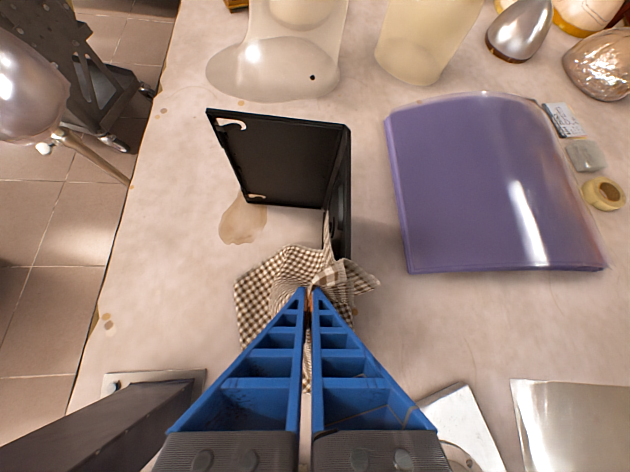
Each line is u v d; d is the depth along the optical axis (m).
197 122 0.427
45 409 0.802
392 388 0.068
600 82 0.547
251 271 0.344
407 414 0.063
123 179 0.662
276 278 0.303
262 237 0.367
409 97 0.507
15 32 0.721
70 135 0.498
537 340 0.359
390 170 0.437
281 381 0.069
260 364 0.079
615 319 0.385
